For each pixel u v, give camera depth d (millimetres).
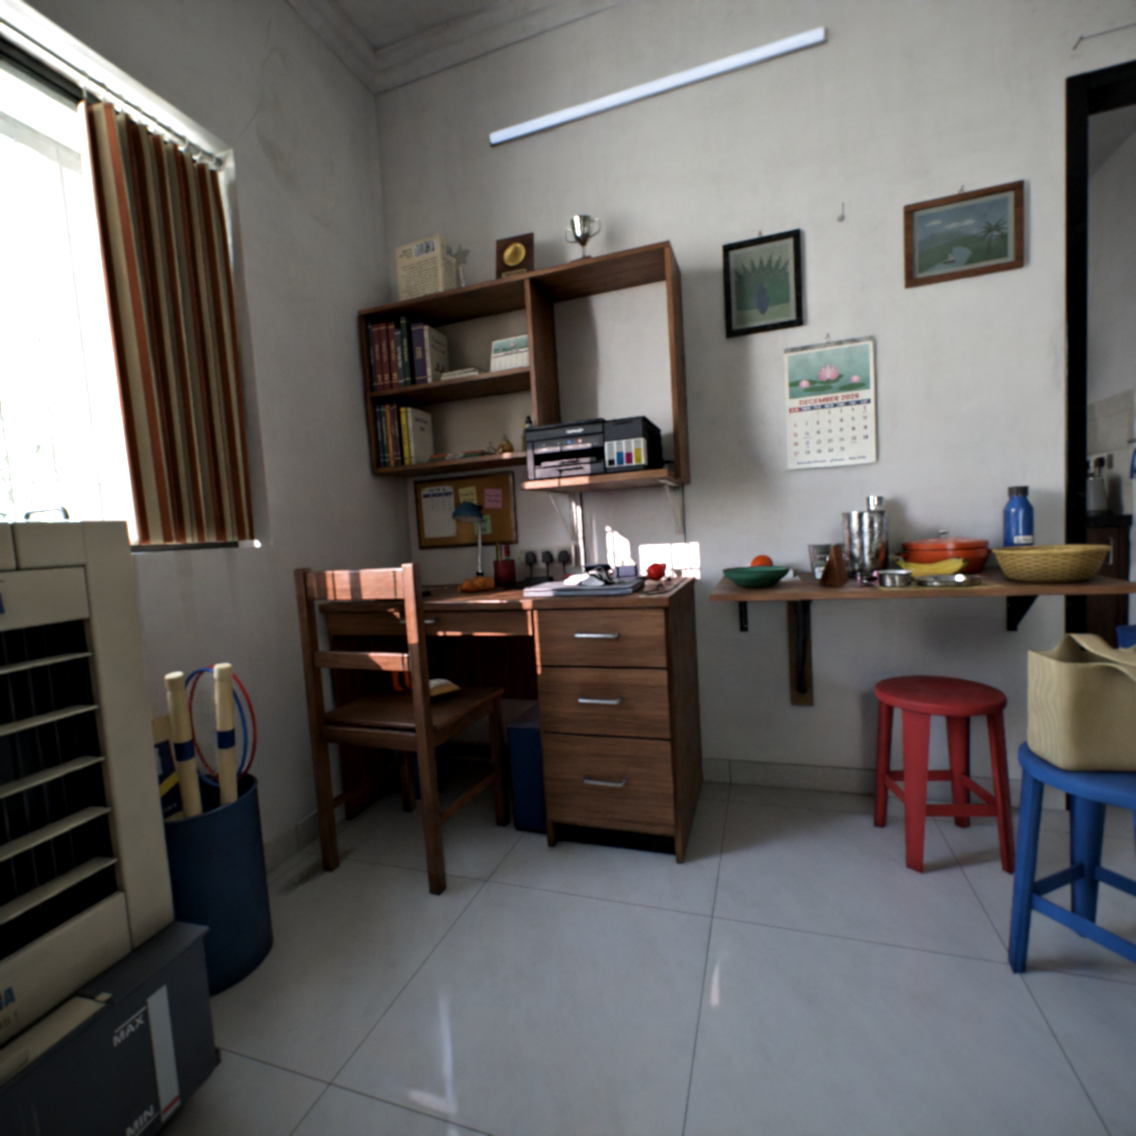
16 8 1205
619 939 1315
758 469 1948
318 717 1628
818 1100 925
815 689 1952
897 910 1353
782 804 1889
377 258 2280
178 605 1462
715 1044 1036
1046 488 1692
